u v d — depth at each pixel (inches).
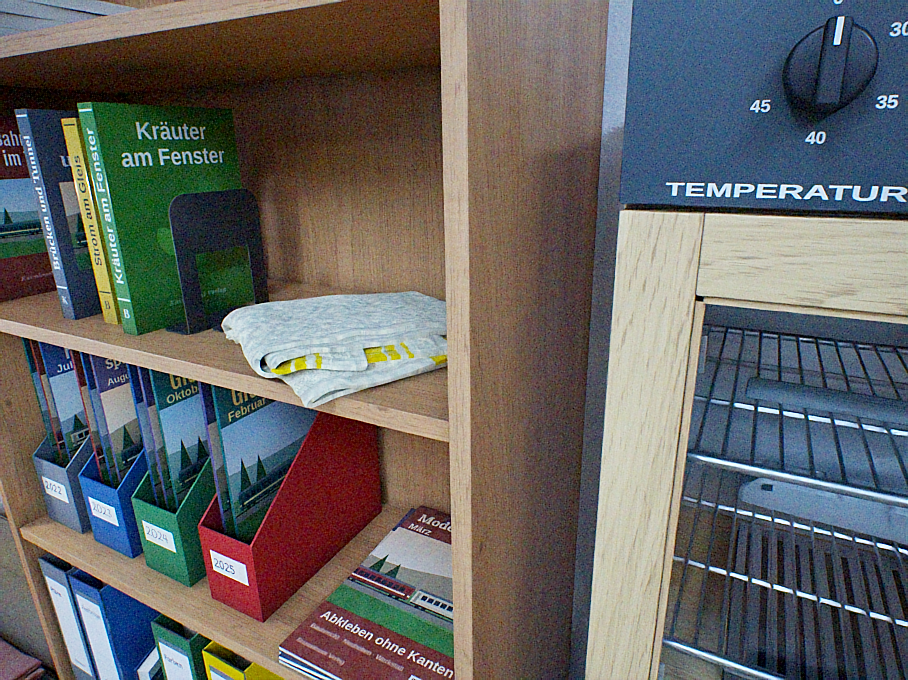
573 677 34.35
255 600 26.89
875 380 18.33
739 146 10.52
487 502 18.10
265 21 16.42
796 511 20.99
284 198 32.81
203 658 30.07
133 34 18.05
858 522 20.01
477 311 15.50
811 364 22.95
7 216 30.52
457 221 14.45
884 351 21.14
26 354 32.11
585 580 31.88
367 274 31.61
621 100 23.94
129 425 31.24
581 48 20.29
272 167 32.56
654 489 13.29
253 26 17.06
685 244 11.44
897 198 9.64
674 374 12.30
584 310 25.53
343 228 31.46
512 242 17.04
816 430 23.57
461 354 15.56
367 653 24.51
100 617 33.28
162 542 29.41
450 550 30.71
